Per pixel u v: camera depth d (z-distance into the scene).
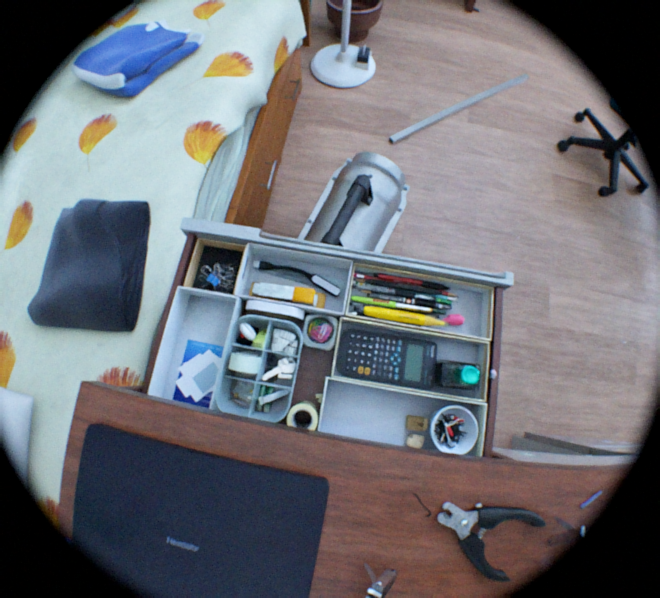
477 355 0.521
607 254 1.255
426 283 0.538
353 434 0.490
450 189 1.323
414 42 1.564
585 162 1.379
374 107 1.435
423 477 0.372
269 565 0.328
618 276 1.230
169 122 0.752
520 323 1.178
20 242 0.672
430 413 0.498
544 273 1.230
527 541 0.348
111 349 0.609
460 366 0.472
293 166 1.348
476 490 0.367
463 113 1.434
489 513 0.347
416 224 1.280
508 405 1.102
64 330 0.620
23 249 0.667
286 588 0.321
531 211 1.302
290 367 0.510
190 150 0.731
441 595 0.333
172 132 0.743
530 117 1.440
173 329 0.506
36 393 0.584
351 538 0.354
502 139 1.398
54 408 0.579
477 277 0.499
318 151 1.368
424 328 0.497
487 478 0.370
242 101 0.824
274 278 0.554
